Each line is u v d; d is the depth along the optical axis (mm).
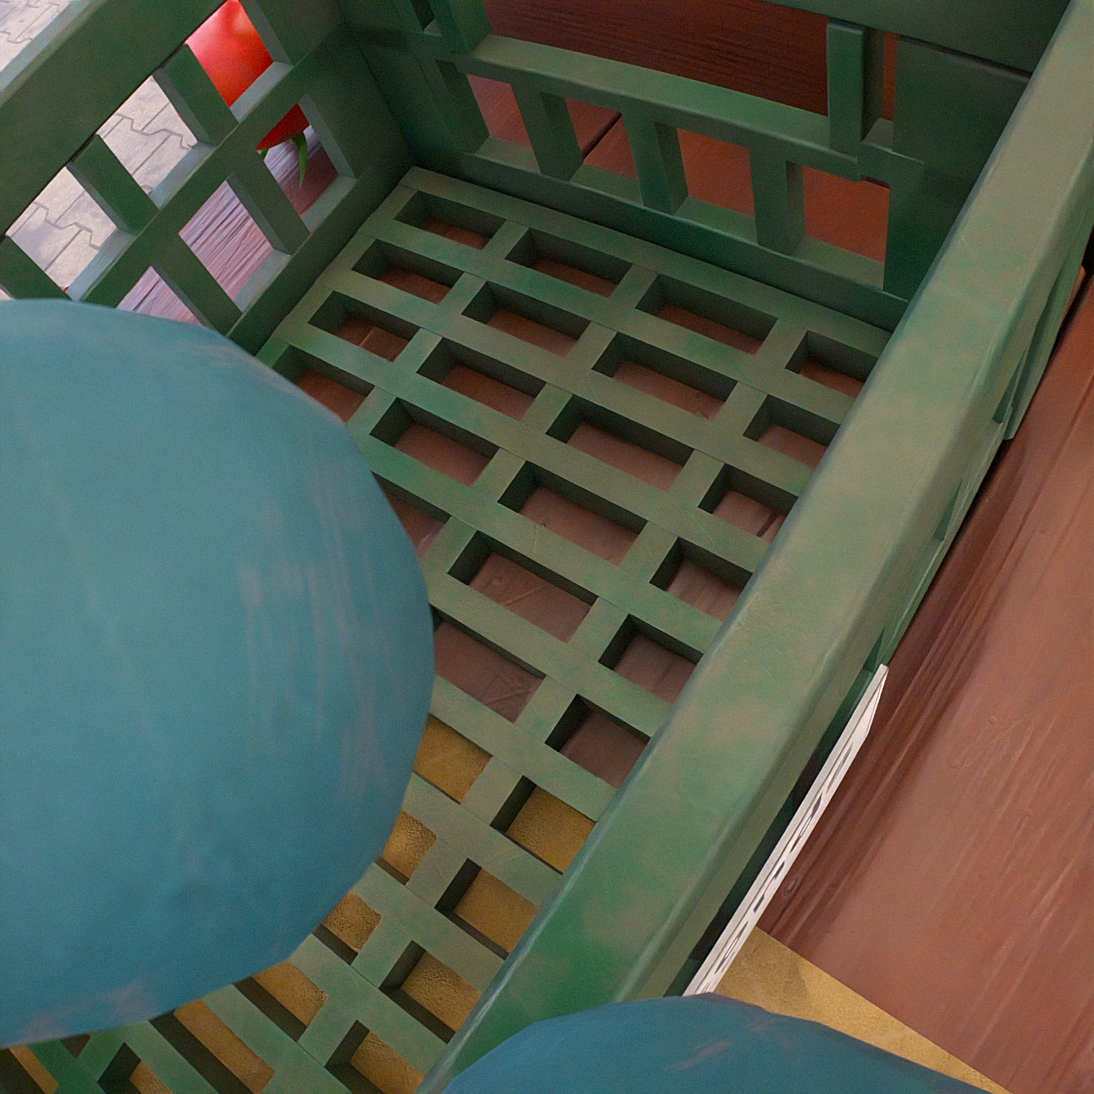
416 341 257
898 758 193
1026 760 186
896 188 181
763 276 235
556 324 258
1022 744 187
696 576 222
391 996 189
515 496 236
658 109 203
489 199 272
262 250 308
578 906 84
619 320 242
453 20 215
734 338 246
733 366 228
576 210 260
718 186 269
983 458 190
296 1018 201
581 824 205
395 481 239
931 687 198
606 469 225
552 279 253
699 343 233
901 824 188
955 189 171
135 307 314
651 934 81
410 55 238
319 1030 188
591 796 194
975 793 186
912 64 152
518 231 264
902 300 211
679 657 215
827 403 217
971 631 200
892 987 175
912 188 178
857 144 177
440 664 230
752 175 205
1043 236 100
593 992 80
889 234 194
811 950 182
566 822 206
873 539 91
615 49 311
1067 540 202
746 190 266
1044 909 173
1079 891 172
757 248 227
